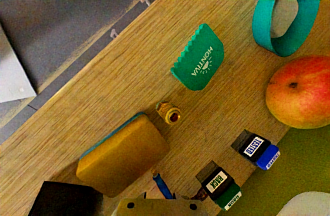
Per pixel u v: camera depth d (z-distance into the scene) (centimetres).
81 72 14.4
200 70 19.8
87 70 14.6
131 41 15.5
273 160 25.6
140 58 16.5
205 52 19.2
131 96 17.5
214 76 22.5
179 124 22.5
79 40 83.9
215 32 19.8
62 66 84.3
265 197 36.4
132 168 17.1
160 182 22.9
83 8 79.9
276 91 24.8
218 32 20.1
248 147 28.1
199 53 18.8
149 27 15.8
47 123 14.5
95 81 15.2
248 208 37.0
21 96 79.6
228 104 26.2
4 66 72.8
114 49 15.0
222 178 25.7
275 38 25.2
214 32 19.8
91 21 83.4
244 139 32.9
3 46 70.4
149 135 16.6
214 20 19.2
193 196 31.3
